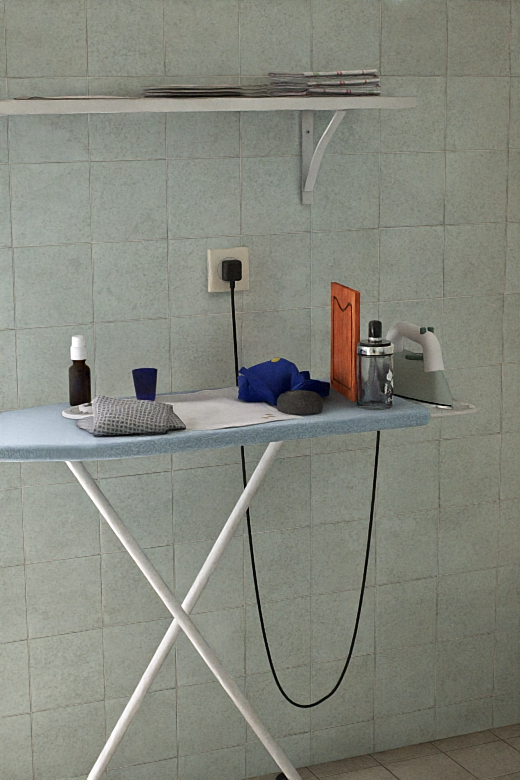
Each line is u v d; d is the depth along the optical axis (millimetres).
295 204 2999
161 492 2996
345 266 3069
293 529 3132
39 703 2972
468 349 3224
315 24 2947
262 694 3173
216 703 3133
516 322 3260
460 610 3338
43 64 2747
